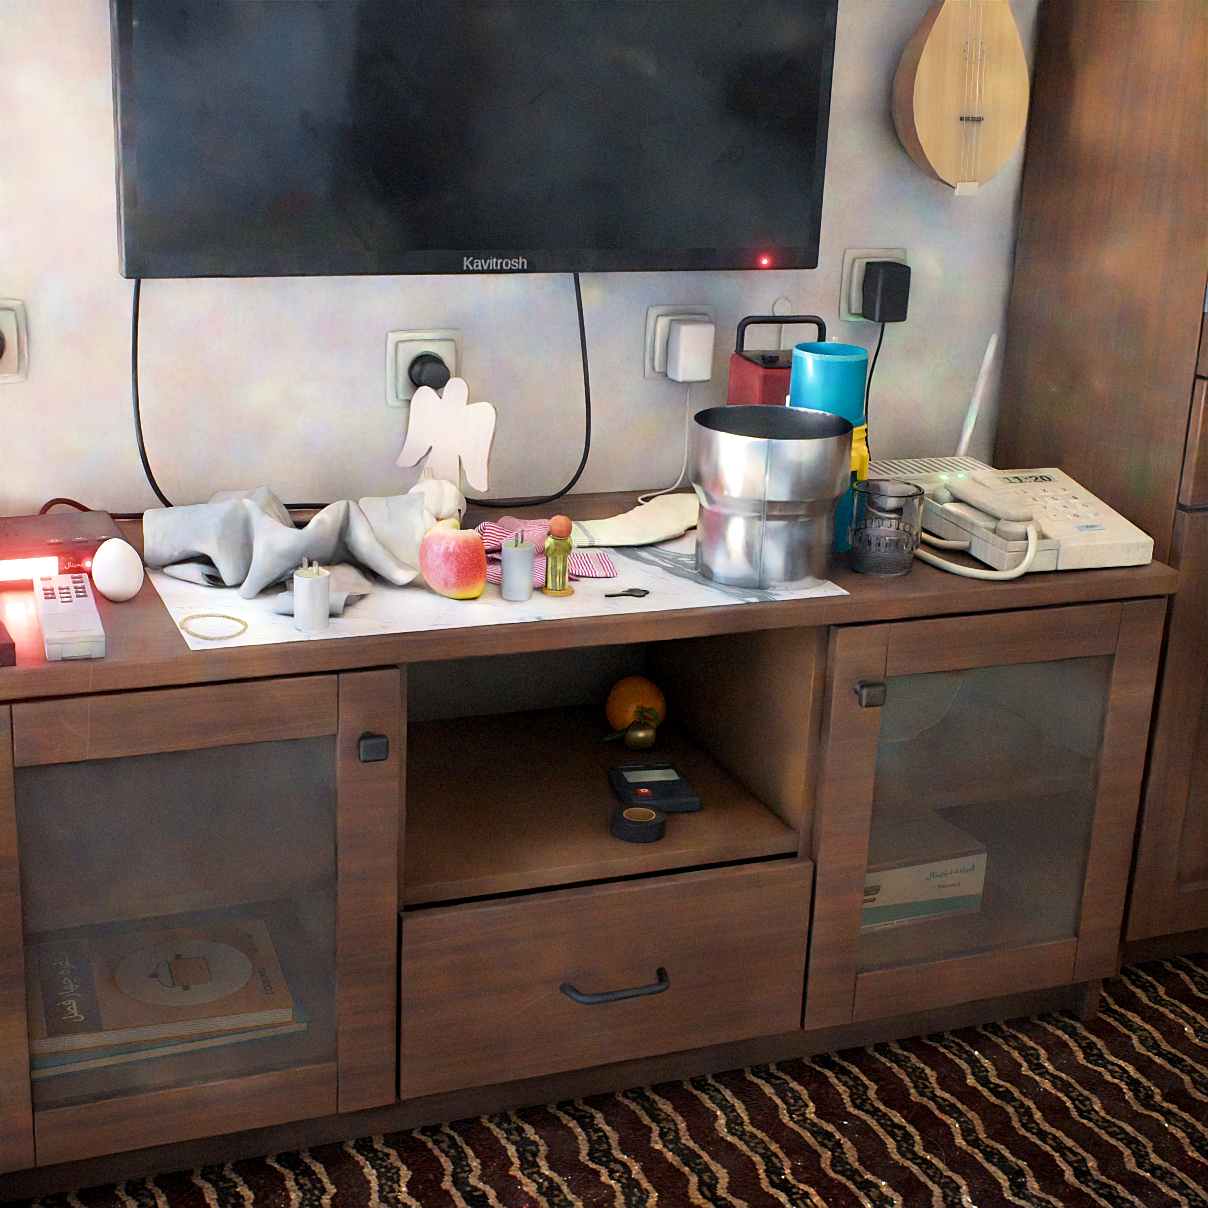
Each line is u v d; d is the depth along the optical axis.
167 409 1.956
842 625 1.814
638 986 1.844
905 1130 1.892
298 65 1.795
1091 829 2.001
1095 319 2.119
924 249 2.227
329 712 1.637
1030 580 1.883
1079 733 2.073
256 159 1.807
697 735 2.095
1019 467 2.275
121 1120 1.680
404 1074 1.775
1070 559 1.908
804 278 2.181
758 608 1.766
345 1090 1.756
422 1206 1.741
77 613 1.603
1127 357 2.072
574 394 2.118
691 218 1.989
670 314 2.126
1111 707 1.958
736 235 2.014
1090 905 2.030
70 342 1.900
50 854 1.733
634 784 1.946
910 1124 1.902
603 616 1.719
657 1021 1.865
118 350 1.920
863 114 2.146
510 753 2.051
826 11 1.976
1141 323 2.046
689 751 2.079
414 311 2.022
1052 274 2.186
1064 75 2.137
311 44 1.794
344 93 1.819
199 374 1.957
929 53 2.031
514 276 2.051
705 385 2.175
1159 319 2.018
